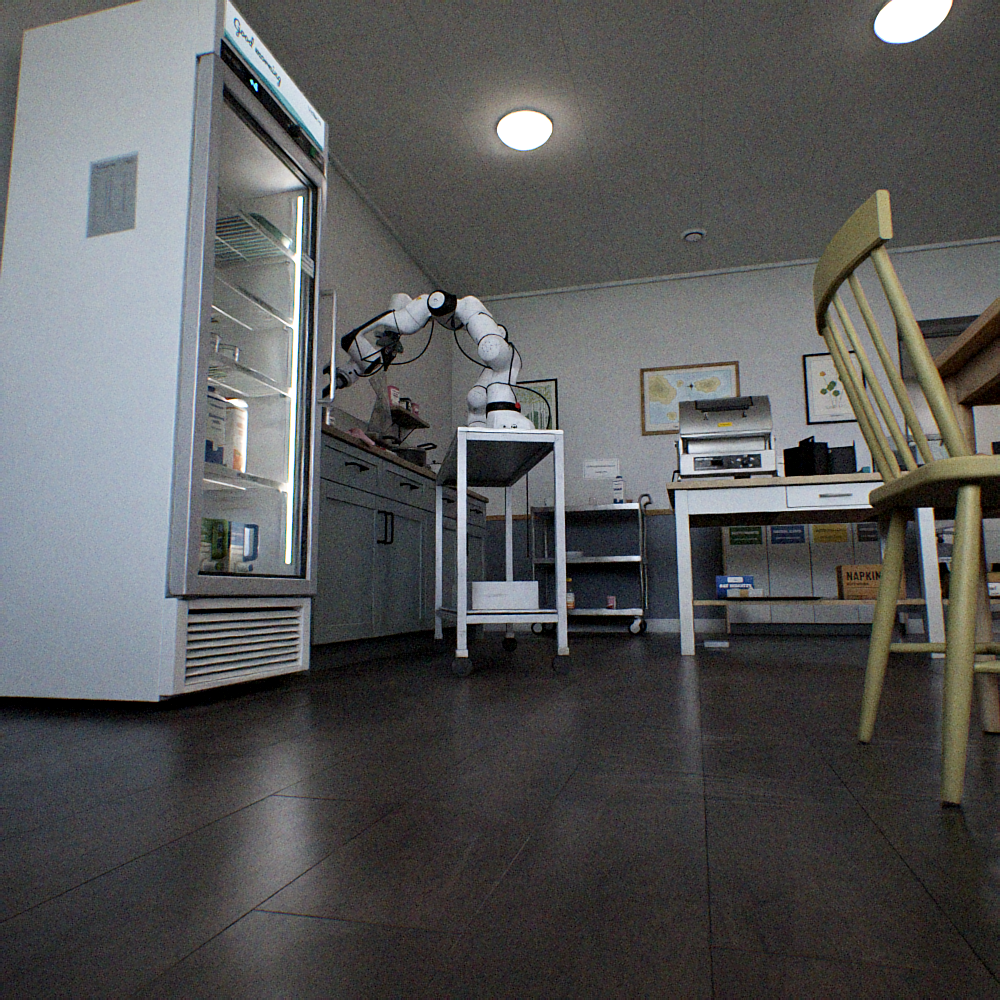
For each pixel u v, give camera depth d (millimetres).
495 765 1154
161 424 1776
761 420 3292
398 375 4828
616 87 3490
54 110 2013
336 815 897
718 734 1397
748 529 4884
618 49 3247
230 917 613
